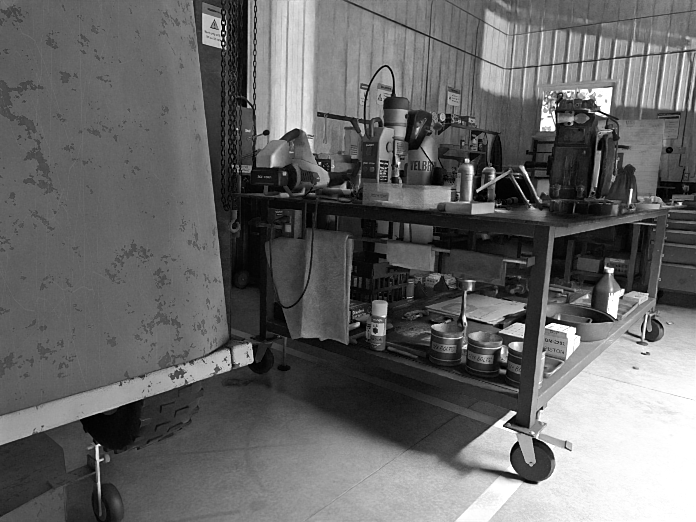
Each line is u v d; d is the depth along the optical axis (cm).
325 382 257.0
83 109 43.5
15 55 39.8
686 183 754.4
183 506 159.1
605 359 307.2
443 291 332.3
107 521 144.9
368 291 271.3
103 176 44.6
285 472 179.2
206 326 53.2
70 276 42.2
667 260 435.4
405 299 294.1
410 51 681.8
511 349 186.0
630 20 778.5
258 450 192.5
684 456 200.7
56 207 41.6
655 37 760.4
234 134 268.4
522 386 175.6
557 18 841.0
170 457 185.5
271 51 502.3
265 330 256.2
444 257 667.4
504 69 898.4
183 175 51.1
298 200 218.5
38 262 40.4
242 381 254.1
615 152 224.5
